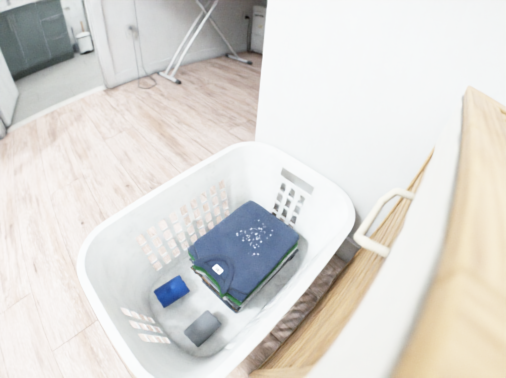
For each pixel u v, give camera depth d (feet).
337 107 1.622
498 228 0.198
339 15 1.229
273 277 2.187
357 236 0.725
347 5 1.155
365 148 1.620
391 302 0.267
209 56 6.736
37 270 1.923
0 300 1.589
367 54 1.253
